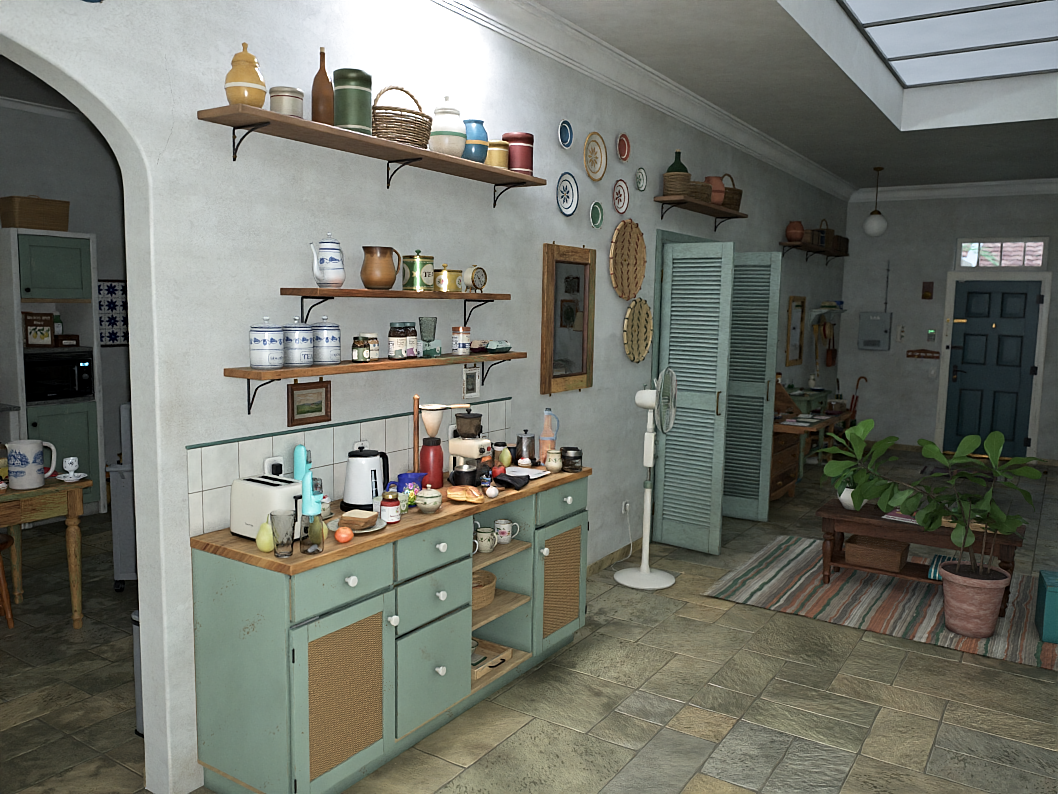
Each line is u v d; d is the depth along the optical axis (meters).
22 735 3.222
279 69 2.955
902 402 10.085
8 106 6.193
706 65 4.985
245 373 2.794
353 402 3.396
